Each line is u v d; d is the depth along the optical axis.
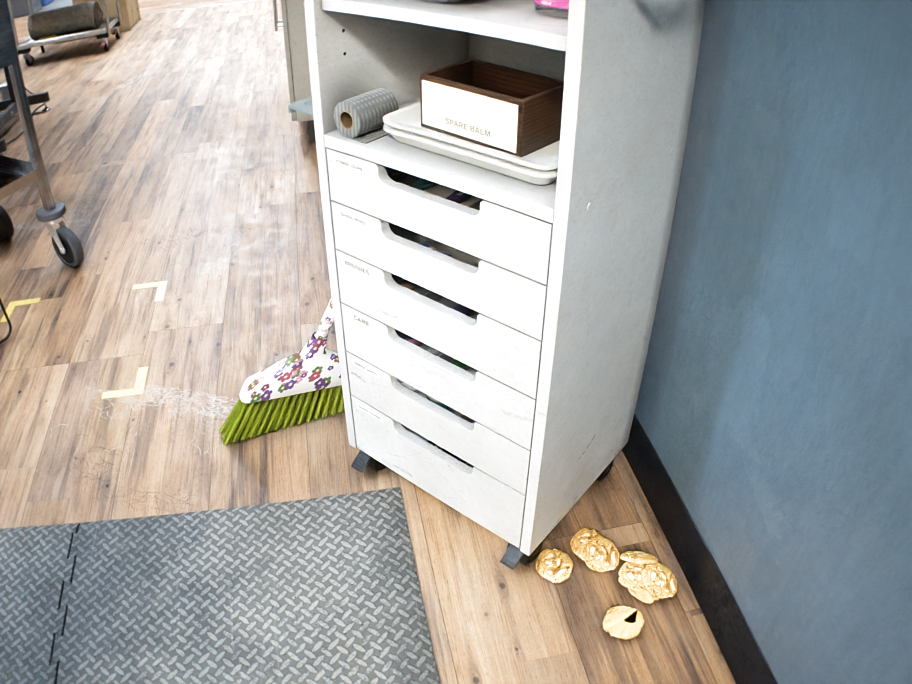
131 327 1.736
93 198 2.357
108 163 2.609
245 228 2.139
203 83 3.402
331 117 0.954
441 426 1.106
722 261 0.961
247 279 1.907
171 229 2.148
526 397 0.948
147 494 1.303
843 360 0.724
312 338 1.379
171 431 1.442
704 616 1.090
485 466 1.082
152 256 2.017
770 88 0.784
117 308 1.805
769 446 0.890
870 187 0.644
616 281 0.952
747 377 0.930
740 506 0.975
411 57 1.027
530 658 1.045
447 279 0.937
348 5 0.829
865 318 0.680
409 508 1.288
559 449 1.031
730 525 1.008
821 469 0.779
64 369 1.602
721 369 0.998
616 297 0.975
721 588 1.038
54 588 1.108
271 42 4.030
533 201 0.786
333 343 1.679
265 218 2.188
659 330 1.191
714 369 1.019
